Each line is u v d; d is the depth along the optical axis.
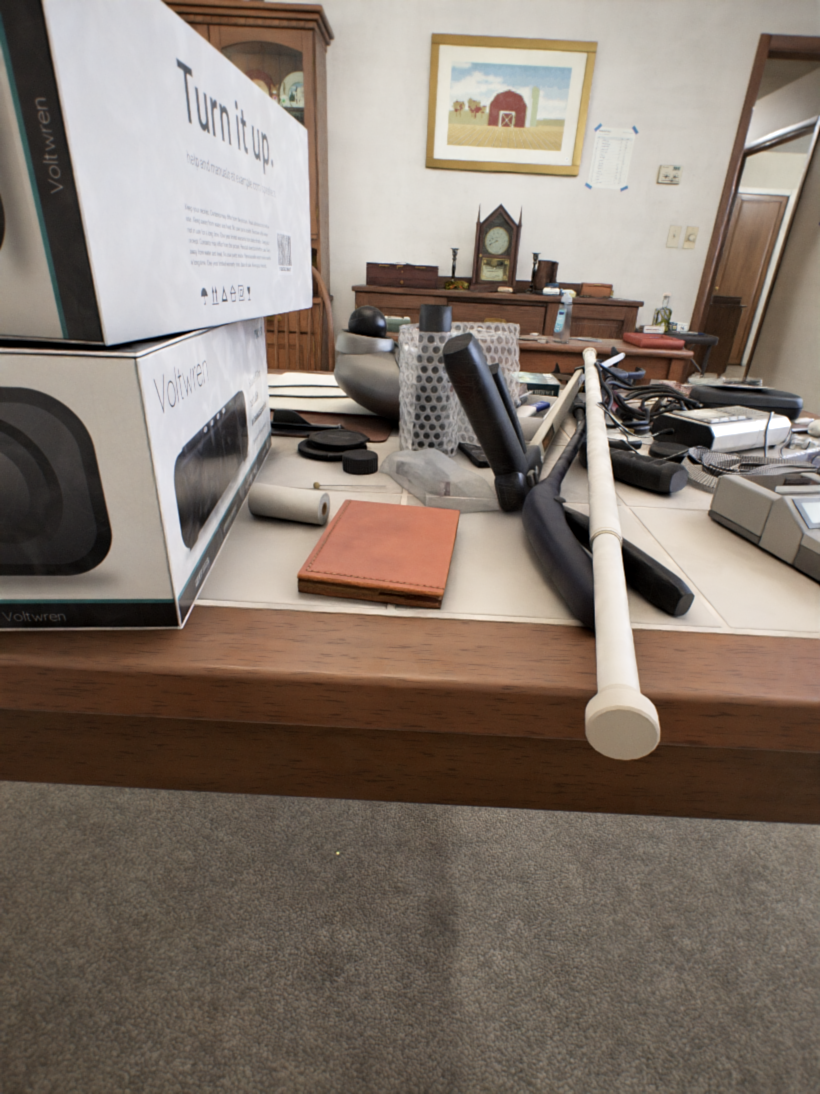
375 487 0.521
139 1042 0.763
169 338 0.295
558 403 0.758
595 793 0.353
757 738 0.287
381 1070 0.750
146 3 0.255
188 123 0.300
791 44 2.947
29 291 0.241
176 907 0.925
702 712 0.281
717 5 2.896
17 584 0.285
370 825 1.080
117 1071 0.735
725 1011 0.830
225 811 1.090
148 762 0.350
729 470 0.572
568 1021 0.809
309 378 0.964
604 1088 0.744
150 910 0.919
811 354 4.148
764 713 0.280
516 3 2.910
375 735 0.336
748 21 2.920
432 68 3.006
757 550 0.436
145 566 0.287
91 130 0.226
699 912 0.959
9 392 0.245
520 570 0.386
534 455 0.527
